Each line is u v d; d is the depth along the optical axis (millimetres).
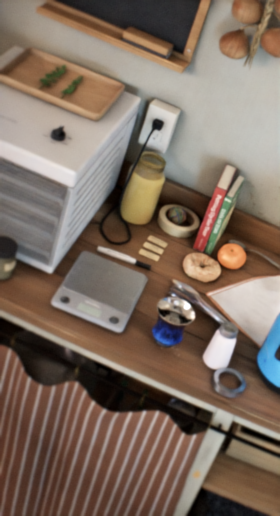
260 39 1953
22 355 2251
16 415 1913
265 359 1823
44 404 1862
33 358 2270
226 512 2230
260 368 1839
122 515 2079
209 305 1985
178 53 2072
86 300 1848
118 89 2082
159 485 1969
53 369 2281
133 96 2094
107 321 1819
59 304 1808
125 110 2025
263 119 2125
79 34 2118
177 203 2268
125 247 2073
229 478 2028
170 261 2091
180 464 1914
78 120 1914
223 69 2084
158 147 2171
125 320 1842
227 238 2255
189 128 2179
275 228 2244
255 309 2050
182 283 2019
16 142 1757
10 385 1907
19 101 1891
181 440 1863
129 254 2057
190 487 1992
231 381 1826
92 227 2090
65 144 1817
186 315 1840
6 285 1816
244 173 2207
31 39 2152
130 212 2140
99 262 1961
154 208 2170
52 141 1809
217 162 2208
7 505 2116
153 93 2153
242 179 2167
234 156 2190
